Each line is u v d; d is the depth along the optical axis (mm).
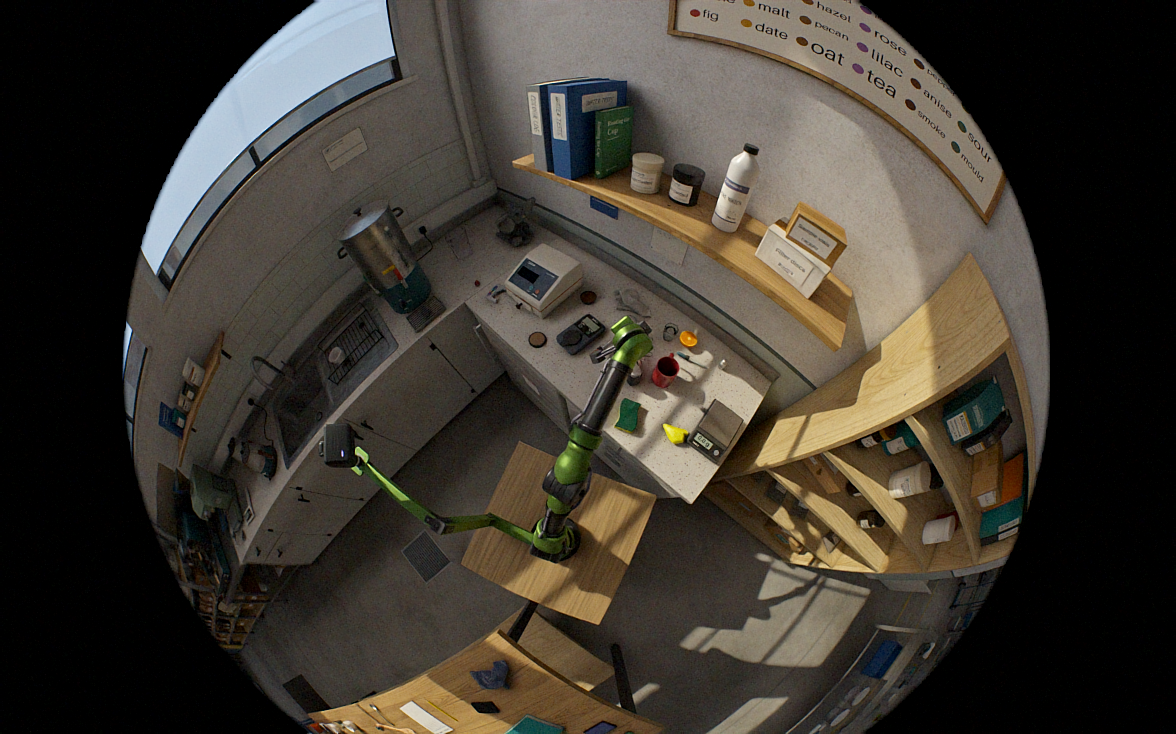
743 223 643
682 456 924
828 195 444
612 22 366
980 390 176
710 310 1073
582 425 515
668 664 1114
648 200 670
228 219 355
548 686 526
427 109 829
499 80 770
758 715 659
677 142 642
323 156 610
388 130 776
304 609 980
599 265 1315
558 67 606
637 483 1418
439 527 503
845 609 1062
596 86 498
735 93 405
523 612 980
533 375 1210
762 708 703
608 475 1743
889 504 478
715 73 385
